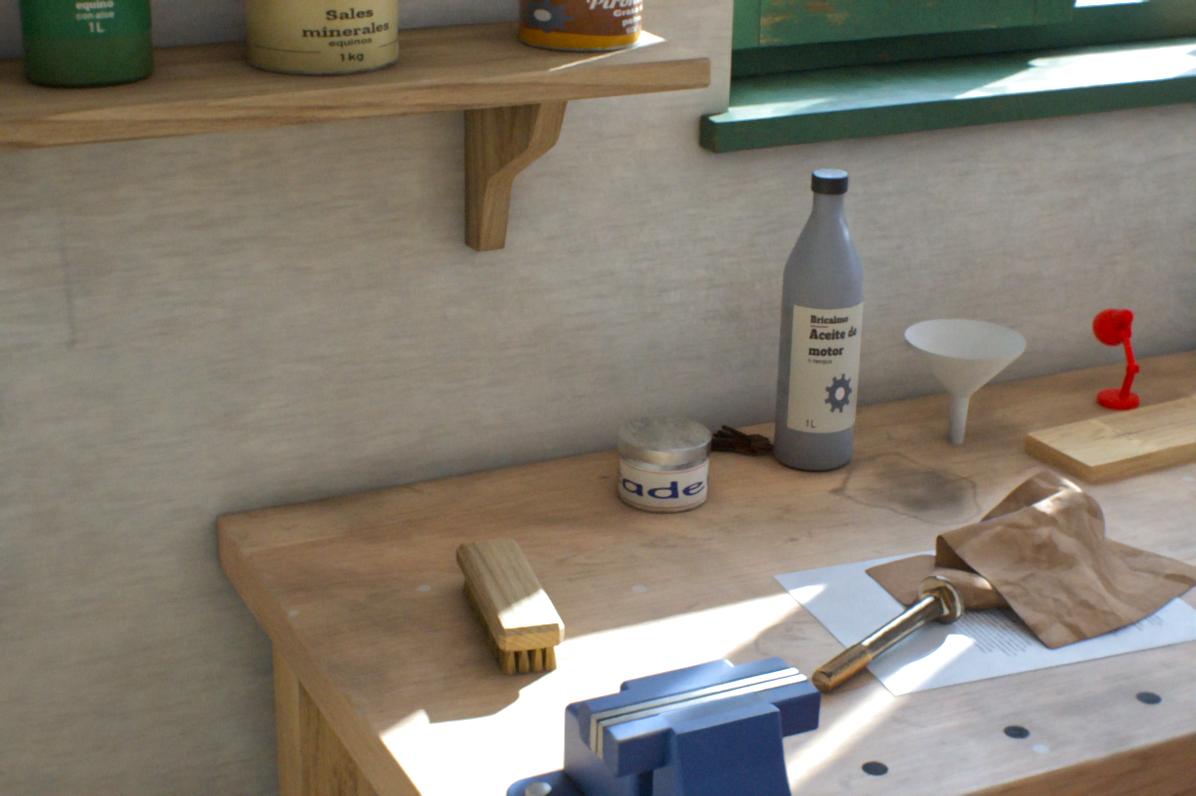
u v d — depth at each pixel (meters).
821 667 1.495
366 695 1.481
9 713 1.751
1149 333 2.183
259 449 1.769
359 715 1.458
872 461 1.907
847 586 1.658
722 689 1.248
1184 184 2.132
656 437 1.793
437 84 1.507
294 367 1.756
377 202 1.737
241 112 1.448
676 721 1.211
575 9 1.597
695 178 1.867
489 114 1.692
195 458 1.745
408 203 1.750
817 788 1.373
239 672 1.837
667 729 1.204
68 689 1.768
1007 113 1.961
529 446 1.889
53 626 1.741
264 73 1.520
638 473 1.782
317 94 1.469
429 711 1.461
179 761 1.841
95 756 1.802
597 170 1.820
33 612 1.728
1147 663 1.546
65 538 1.718
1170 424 1.959
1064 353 2.140
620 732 1.198
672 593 1.643
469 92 1.520
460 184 1.765
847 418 1.869
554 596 1.635
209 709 1.836
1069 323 2.128
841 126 1.882
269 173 1.685
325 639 1.560
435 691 1.488
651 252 1.874
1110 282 2.134
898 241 1.994
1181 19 2.222
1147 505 1.822
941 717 1.465
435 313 1.798
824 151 1.919
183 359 1.709
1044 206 2.059
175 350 1.703
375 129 1.713
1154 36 2.213
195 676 1.818
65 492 1.704
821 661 1.540
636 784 1.256
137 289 1.670
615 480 1.855
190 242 1.676
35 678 1.750
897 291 2.015
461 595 1.634
